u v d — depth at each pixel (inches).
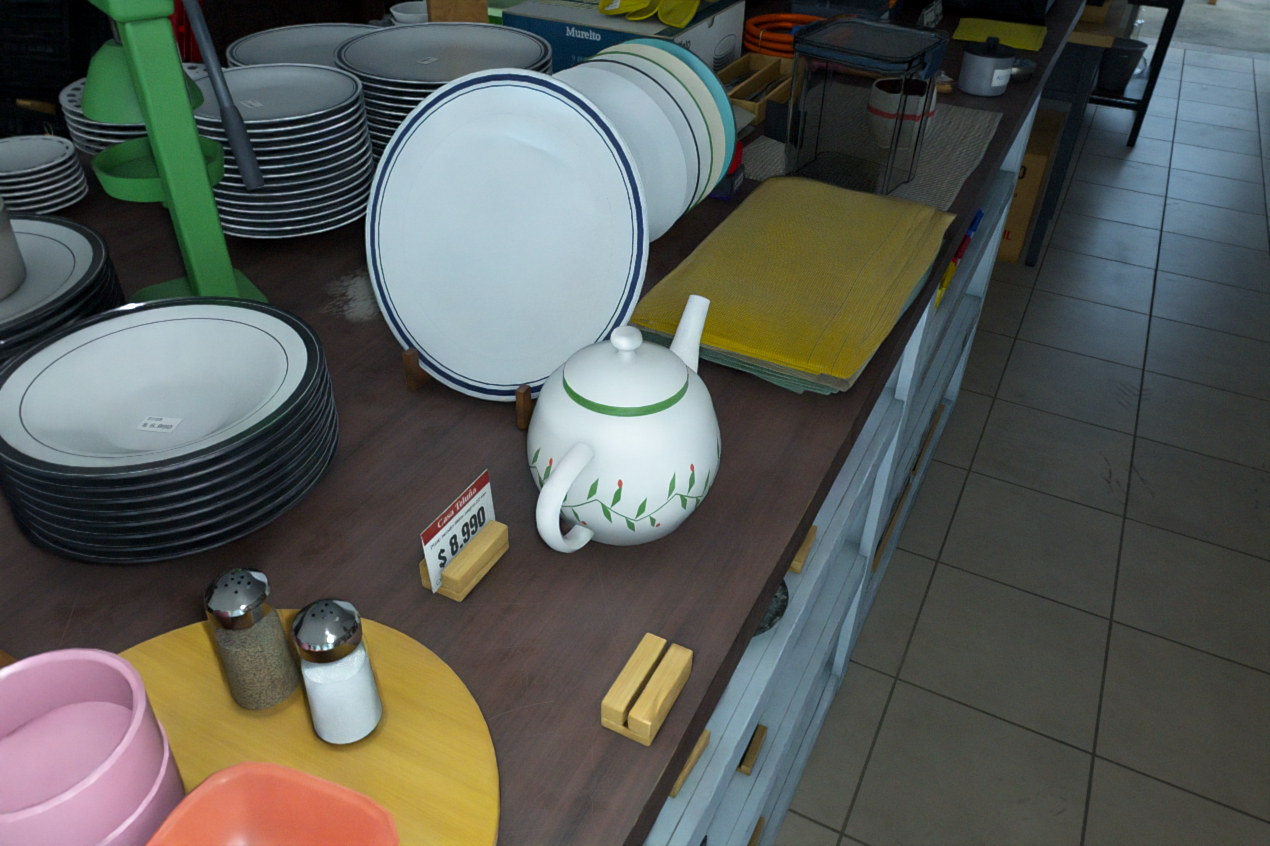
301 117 37.93
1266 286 139.91
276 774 17.78
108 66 30.08
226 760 19.69
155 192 31.73
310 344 26.96
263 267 39.65
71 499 22.54
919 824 69.59
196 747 19.92
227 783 17.70
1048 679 80.59
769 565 26.26
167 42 28.47
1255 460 105.90
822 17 72.28
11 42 94.20
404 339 32.62
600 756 21.28
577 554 26.43
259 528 26.96
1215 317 131.99
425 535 23.69
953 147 52.83
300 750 19.92
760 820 65.94
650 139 37.23
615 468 24.15
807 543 48.83
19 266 32.17
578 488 24.61
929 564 91.39
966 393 115.25
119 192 31.80
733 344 33.06
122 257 40.07
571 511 25.26
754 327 33.68
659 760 21.23
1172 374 119.86
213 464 23.14
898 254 38.68
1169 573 91.20
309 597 24.90
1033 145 137.21
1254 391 117.17
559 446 24.63
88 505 22.95
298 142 38.71
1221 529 96.48
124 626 23.96
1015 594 88.47
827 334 33.25
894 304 35.64
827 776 72.60
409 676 21.53
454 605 24.80
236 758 19.73
